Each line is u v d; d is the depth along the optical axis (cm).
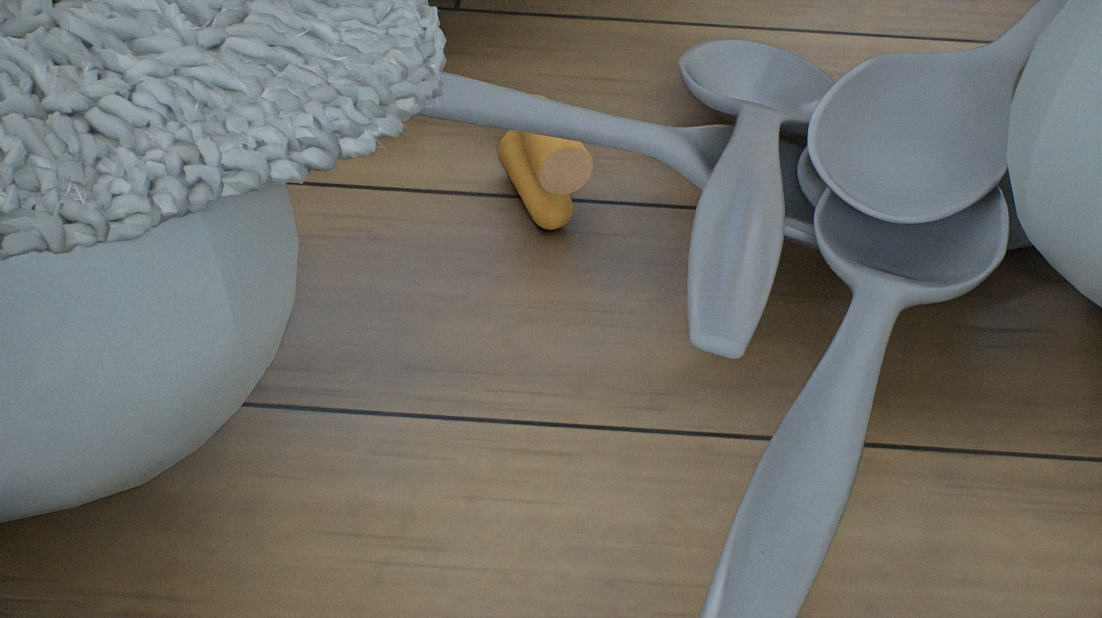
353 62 43.4
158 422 42.9
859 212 52.1
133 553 45.7
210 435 44.7
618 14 60.1
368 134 42.2
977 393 50.0
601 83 57.9
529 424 48.8
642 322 51.3
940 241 52.0
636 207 54.3
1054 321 51.8
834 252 49.5
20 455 42.3
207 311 42.3
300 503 46.9
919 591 45.7
